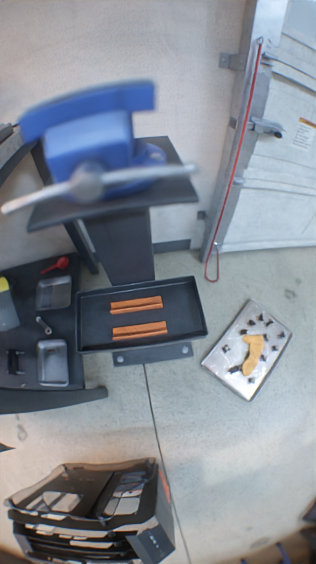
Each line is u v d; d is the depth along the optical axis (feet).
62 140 0.370
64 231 2.790
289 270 3.723
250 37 0.471
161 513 0.904
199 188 2.568
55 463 1.884
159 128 1.665
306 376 2.703
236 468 2.004
